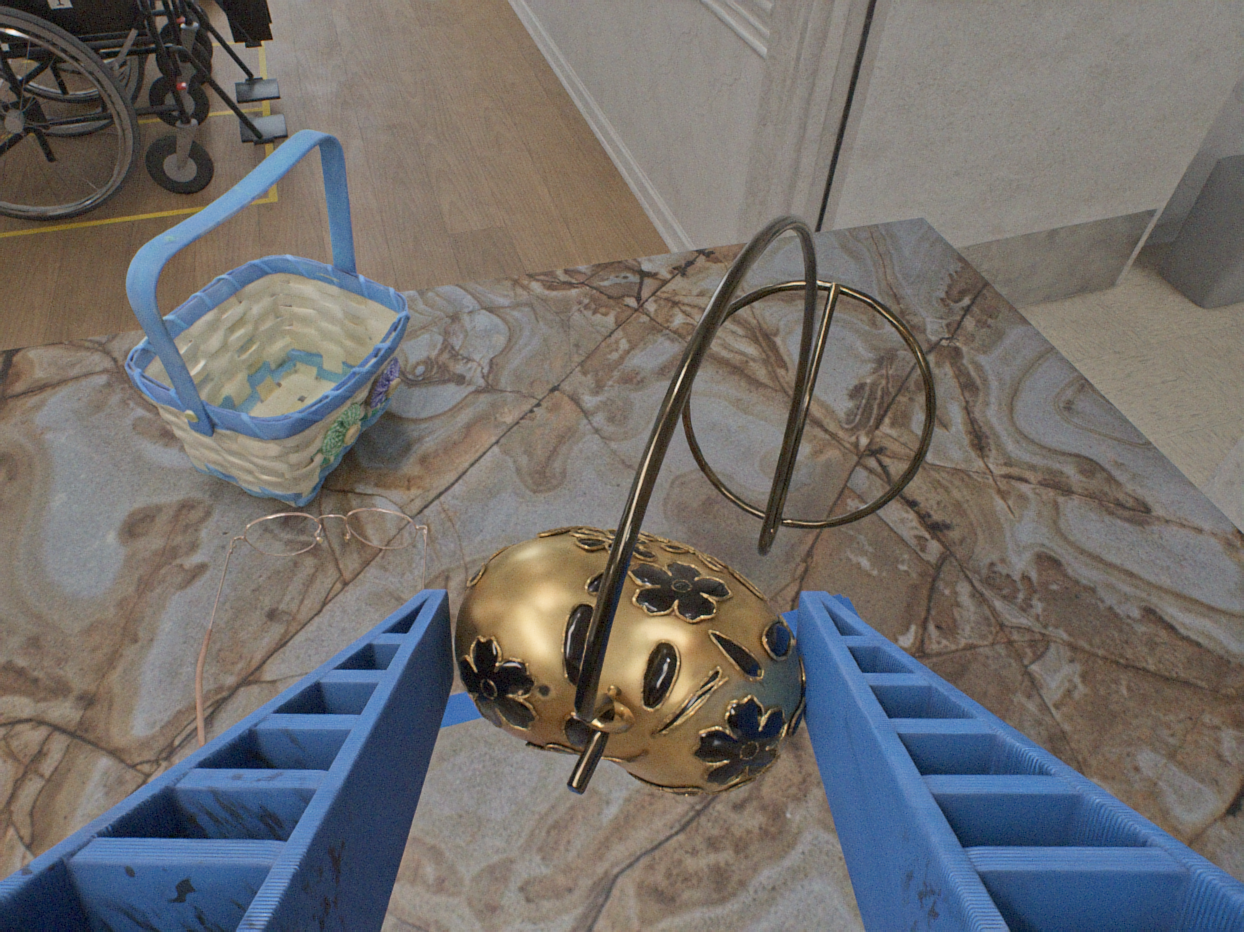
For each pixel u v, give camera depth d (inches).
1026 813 3.06
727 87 75.43
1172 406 81.09
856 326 32.61
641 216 101.97
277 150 22.25
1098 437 28.74
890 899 3.19
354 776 3.19
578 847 18.97
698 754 4.24
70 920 2.73
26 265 91.19
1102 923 2.72
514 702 4.37
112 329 84.09
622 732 4.07
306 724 3.49
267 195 102.70
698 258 35.51
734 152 76.81
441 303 32.79
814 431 28.51
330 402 22.48
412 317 32.12
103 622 22.56
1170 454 76.51
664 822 19.41
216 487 25.96
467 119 118.48
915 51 63.03
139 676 21.51
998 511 26.29
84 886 2.73
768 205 72.09
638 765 4.45
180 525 24.90
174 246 18.86
